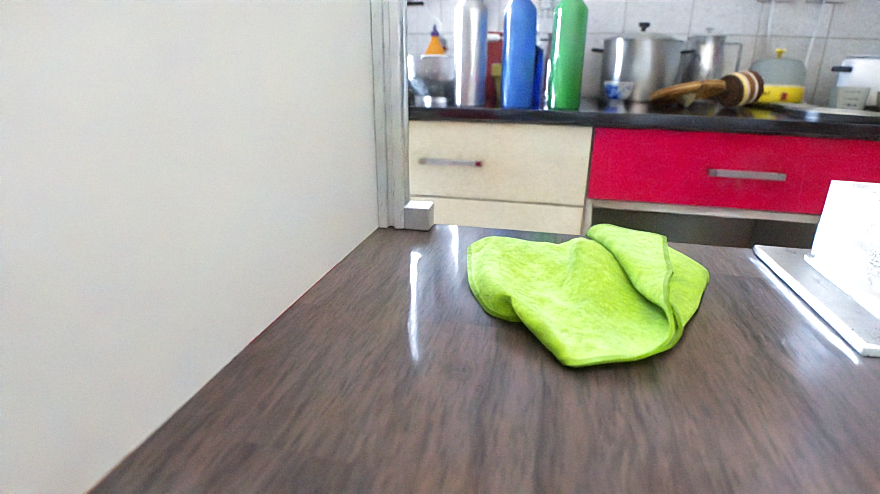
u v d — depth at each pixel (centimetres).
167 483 20.3
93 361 19.6
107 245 19.9
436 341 31.5
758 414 24.6
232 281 28.7
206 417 24.3
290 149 34.0
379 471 21.2
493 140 107.7
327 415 24.6
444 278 41.0
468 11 102.1
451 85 116.3
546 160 106.5
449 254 46.3
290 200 34.6
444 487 20.4
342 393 26.4
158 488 20.0
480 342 31.4
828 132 89.6
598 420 24.4
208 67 25.0
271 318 33.4
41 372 17.3
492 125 106.6
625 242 42.1
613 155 102.7
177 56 22.7
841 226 38.1
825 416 24.3
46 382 17.6
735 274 42.1
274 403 25.5
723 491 20.0
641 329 32.2
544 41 141.1
